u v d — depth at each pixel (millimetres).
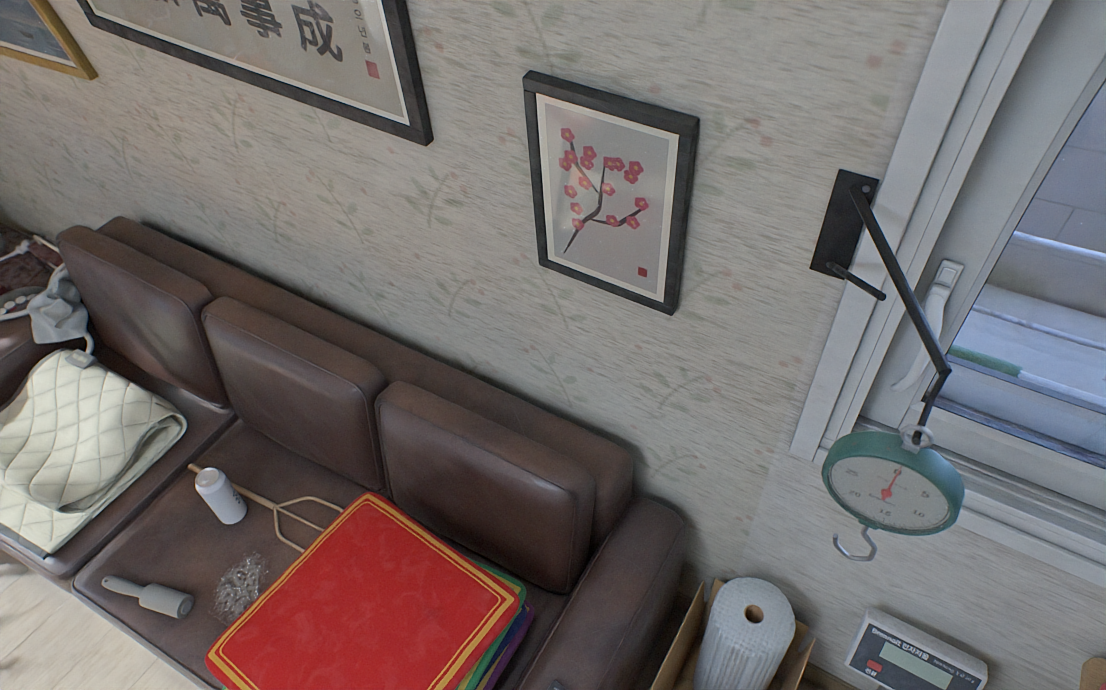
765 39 922
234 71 1495
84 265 2035
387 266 1745
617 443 1748
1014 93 888
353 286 1898
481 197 1399
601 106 1082
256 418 1992
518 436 1598
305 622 1484
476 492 1647
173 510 1968
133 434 1996
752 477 1558
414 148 1405
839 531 1528
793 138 991
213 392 2098
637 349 1465
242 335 1834
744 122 1012
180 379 2098
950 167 913
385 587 1510
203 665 1721
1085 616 1330
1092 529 1230
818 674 1991
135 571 1869
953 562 1410
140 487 2020
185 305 1910
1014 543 1277
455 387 1773
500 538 1698
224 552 1887
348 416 1761
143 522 1953
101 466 1978
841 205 1015
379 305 1895
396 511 1636
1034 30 782
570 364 1625
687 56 990
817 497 1489
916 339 1191
